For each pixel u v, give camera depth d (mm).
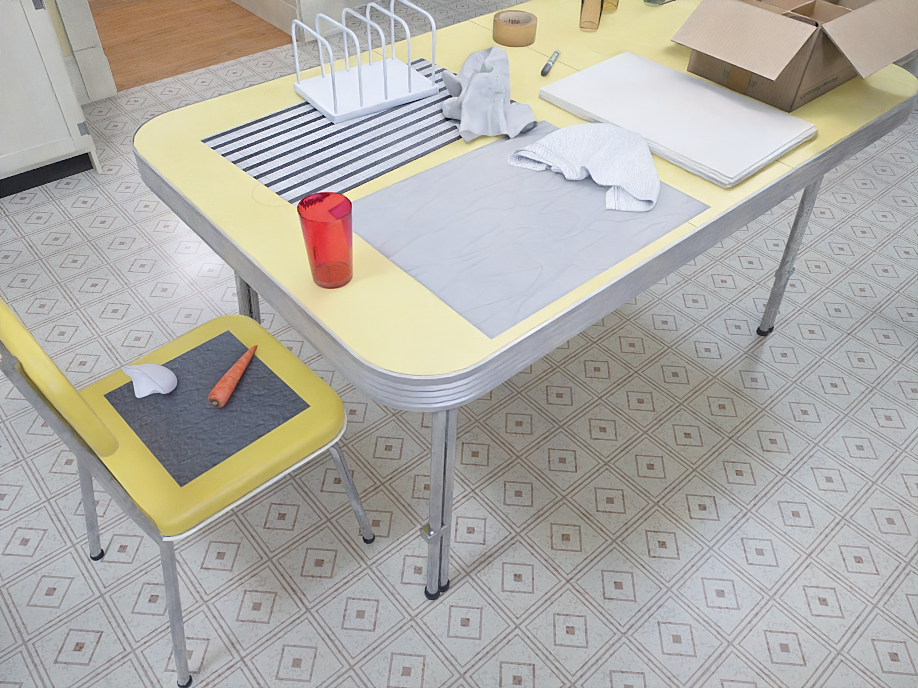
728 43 1485
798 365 2081
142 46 3503
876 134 1569
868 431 1914
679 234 1210
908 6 1552
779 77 1512
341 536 1649
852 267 2416
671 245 1187
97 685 1407
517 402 1951
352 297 1074
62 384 870
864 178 2820
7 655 1443
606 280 1119
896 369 2081
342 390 1964
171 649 1459
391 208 1241
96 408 1308
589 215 1241
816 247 2491
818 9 1623
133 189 2628
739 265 2407
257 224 1197
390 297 1076
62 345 2057
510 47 1737
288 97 1522
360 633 1491
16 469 1755
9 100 2347
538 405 1945
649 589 1578
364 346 1001
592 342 2125
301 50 3526
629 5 1955
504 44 1739
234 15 3813
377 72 1573
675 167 1364
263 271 1111
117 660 1441
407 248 1161
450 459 1299
